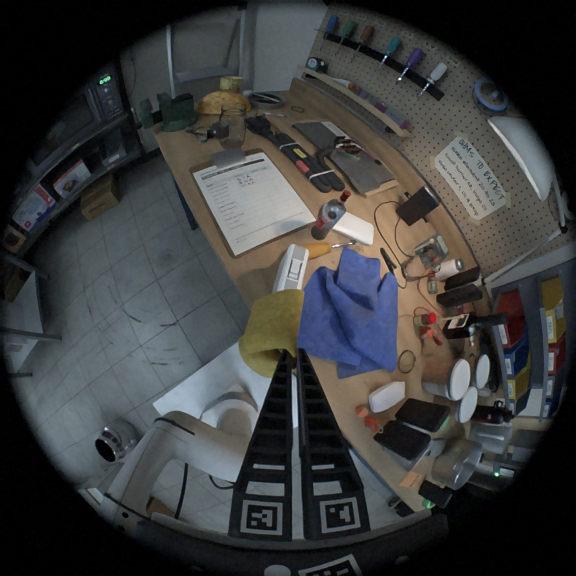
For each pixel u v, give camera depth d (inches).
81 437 25.53
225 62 25.51
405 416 14.22
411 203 19.20
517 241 12.62
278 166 19.38
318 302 16.38
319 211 18.96
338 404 14.88
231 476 7.55
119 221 45.92
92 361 35.02
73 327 34.88
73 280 37.59
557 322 7.44
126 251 44.92
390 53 9.26
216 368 18.89
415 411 13.86
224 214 16.33
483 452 25.17
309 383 4.98
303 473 2.72
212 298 48.51
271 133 19.43
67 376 30.15
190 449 7.54
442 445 15.55
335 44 12.94
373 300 15.49
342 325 15.77
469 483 24.28
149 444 6.12
